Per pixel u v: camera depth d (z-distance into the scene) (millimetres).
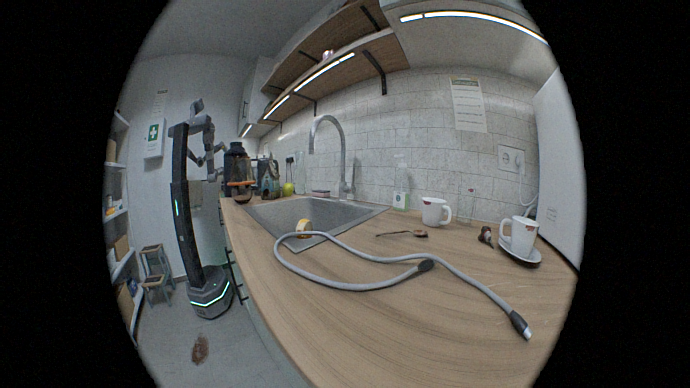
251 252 218
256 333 755
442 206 333
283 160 1229
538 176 159
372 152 671
